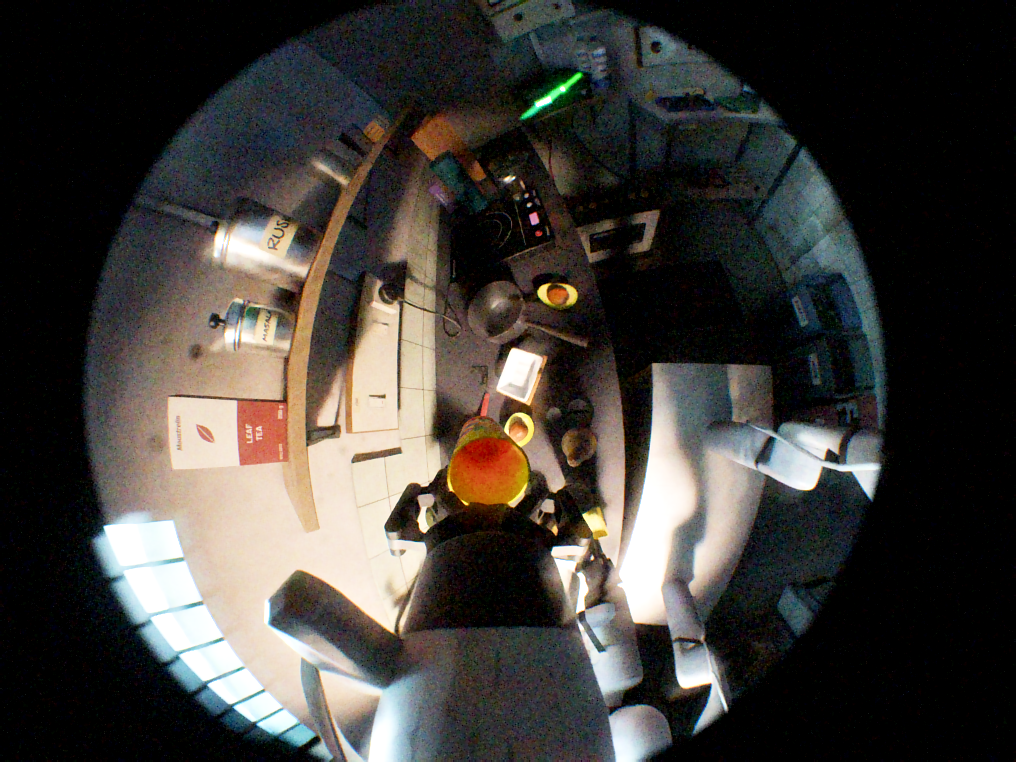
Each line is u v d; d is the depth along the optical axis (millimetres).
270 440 149
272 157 146
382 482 427
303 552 232
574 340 334
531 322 406
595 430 396
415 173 616
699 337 782
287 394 175
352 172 216
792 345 383
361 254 430
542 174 486
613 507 355
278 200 205
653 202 566
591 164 742
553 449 442
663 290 894
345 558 301
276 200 201
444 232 715
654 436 437
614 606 149
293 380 157
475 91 364
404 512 113
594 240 893
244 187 128
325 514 298
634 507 916
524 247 444
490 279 568
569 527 108
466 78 293
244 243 107
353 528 342
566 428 430
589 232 839
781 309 345
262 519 190
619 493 353
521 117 506
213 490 131
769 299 472
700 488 343
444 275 680
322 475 315
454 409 603
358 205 399
